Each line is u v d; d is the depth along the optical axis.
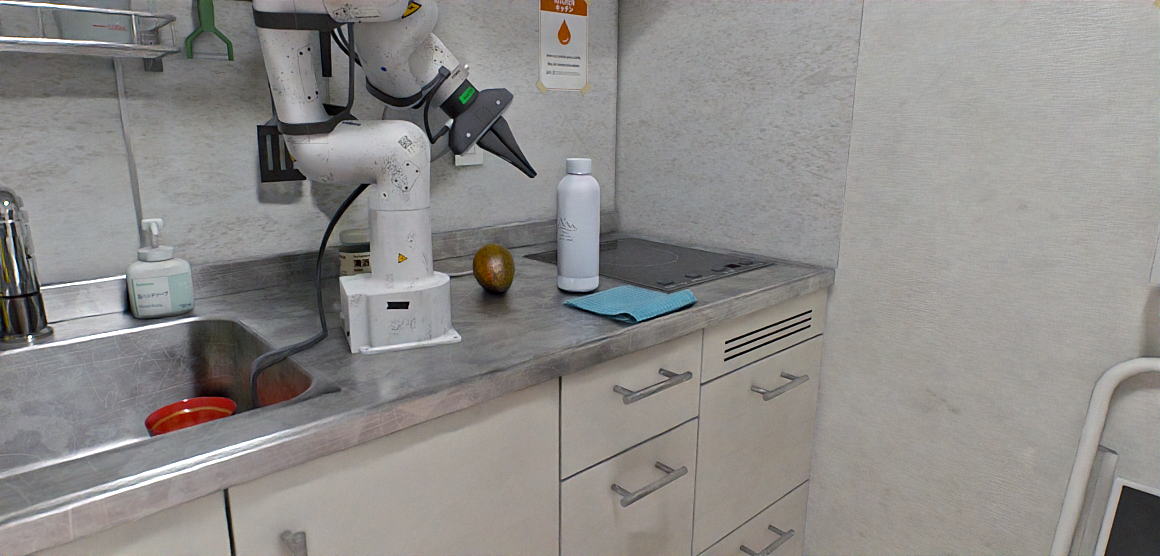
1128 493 0.920
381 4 0.720
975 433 1.136
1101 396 0.960
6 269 0.834
